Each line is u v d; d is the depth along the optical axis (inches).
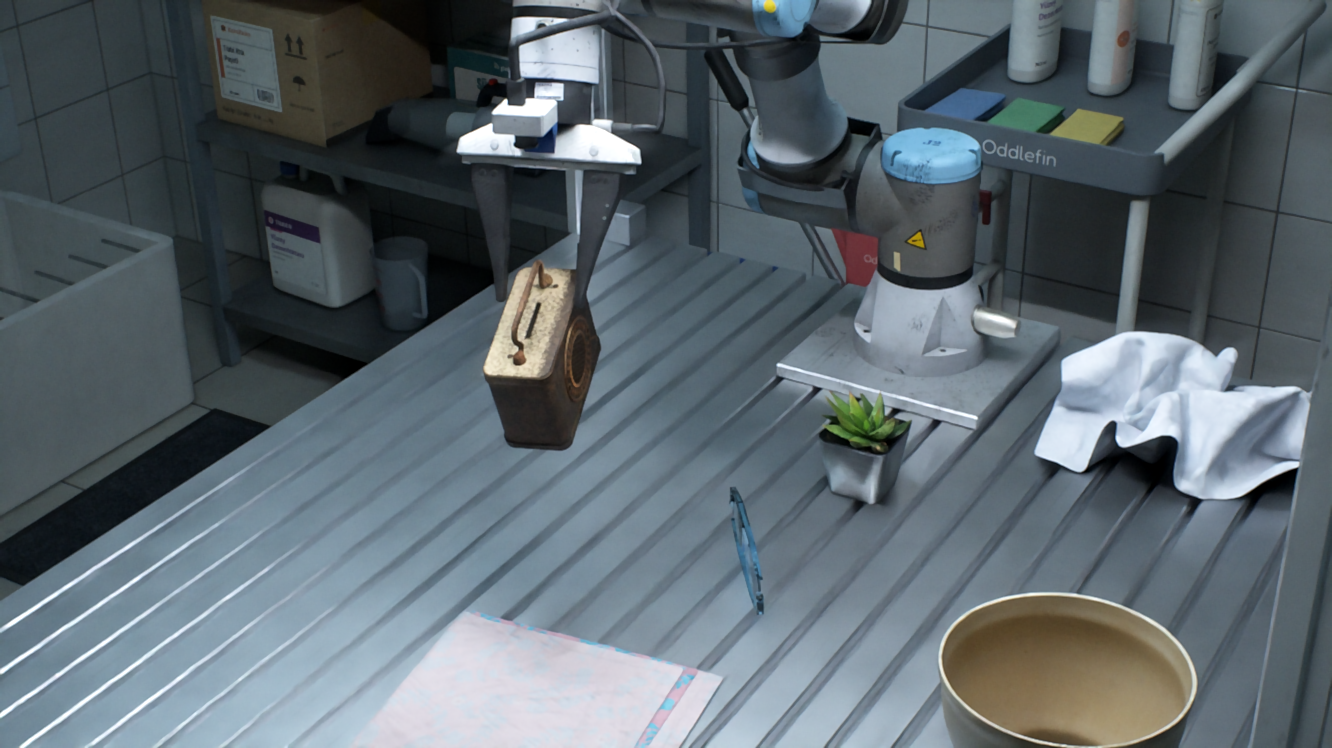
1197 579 55.85
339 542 58.34
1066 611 48.28
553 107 48.10
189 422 136.94
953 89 103.96
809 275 130.56
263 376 143.10
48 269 142.25
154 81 159.52
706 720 50.33
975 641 47.94
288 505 60.31
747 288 74.50
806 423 64.48
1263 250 111.46
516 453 62.99
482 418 65.63
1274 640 26.81
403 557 57.82
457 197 123.47
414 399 66.45
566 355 50.39
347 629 54.26
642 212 78.06
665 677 51.75
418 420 65.10
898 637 53.49
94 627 54.55
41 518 125.36
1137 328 118.31
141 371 133.80
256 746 49.67
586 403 65.99
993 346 68.18
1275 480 60.69
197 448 133.12
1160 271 115.74
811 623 54.94
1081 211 116.92
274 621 54.67
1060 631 48.55
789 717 50.81
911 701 50.91
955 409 64.09
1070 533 58.13
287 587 56.20
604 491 60.76
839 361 67.34
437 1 138.36
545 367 49.31
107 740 50.36
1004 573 56.25
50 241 140.62
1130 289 95.48
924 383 65.78
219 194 161.24
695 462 62.28
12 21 145.45
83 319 127.63
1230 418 59.73
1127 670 47.92
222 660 53.04
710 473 61.65
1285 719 27.29
